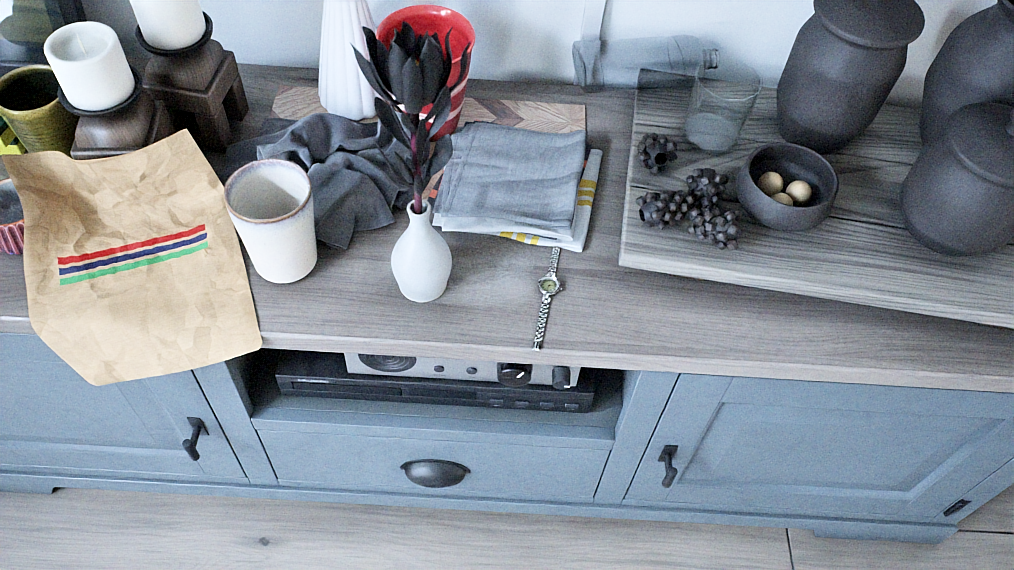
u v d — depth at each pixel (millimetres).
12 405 1092
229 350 878
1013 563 1347
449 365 1044
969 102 927
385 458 1182
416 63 632
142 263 924
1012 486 1428
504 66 1161
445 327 896
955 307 891
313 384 1082
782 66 1142
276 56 1162
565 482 1227
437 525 1335
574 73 1161
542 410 1118
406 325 895
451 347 886
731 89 1083
